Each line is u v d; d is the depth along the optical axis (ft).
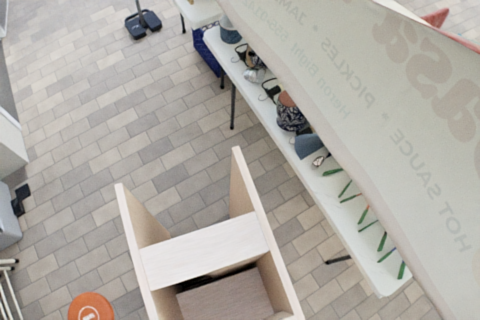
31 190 5.704
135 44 7.083
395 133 1.874
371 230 3.344
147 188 5.873
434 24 4.355
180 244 2.799
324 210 3.427
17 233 5.169
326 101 2.300
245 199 3.300
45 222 5.504
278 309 3.446
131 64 6.868
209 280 4.820
